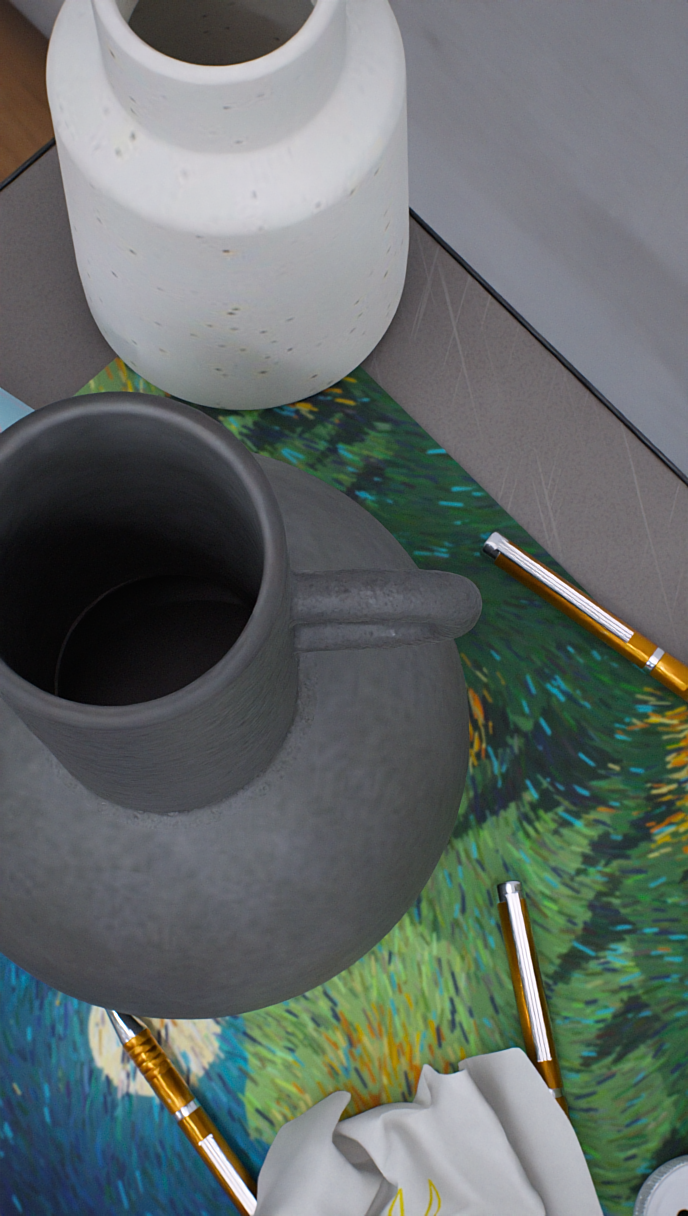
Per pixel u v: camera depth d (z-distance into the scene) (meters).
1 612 0.481
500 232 1.291
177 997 0.608
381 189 0.638
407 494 0.743
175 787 0.517
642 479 0.747
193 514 0.509
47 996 0.705
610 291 1.220
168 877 0.573
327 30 0.567
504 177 1.219
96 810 0.569
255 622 0.426
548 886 0.714
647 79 0.988
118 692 0.720
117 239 0.638
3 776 0.578
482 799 0.720
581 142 1.099
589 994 0.707
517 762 0.723
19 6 1.805
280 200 0.606
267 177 0.604
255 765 0.551
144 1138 0.696
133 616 0.726
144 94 0.578
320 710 0.576
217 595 0.727
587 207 1.156
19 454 0.438
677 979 0.708
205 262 0.628
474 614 0.483
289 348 0.695
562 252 1.234
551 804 0.720
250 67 0.560
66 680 0.721
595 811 0.720
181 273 0.638
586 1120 0.698
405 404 0.752
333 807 0.578
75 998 0.648
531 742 0.724
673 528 0.743
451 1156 0.684
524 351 0.757
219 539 0.521
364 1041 0.703
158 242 0.623
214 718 0.447
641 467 0.748
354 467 0.744
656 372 1.258
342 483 0.743
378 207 0.646
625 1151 0.696
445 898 0.713
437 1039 0.703
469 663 0.730
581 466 0.748
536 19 1.033
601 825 0.719
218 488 0.468
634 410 1.337
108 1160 0.694
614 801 0.720
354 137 0.610
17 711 0.443
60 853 0.576
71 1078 0.700
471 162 1.243
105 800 0.568
